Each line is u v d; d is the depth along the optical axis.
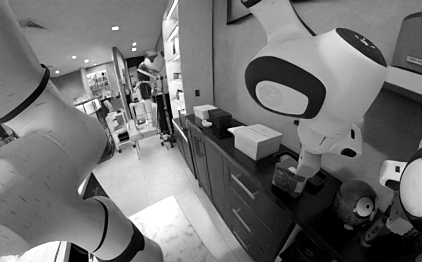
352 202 0.341
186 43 0.849
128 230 0.237
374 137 0.399
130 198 1.526
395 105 0.300
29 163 0.064
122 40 2.278
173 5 0.808
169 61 1.446
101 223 0.167
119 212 0.224
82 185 0.628
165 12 0.918
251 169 0.593
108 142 2.202
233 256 1.138
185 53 0.897
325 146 0.219
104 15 1.039
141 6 1.167
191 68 1.002
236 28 0.697
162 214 0.454
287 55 0.127
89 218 0.142
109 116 1.952
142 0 1.034
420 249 0.284
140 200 1.521
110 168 1.976
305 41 0.116
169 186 1.744
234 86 0.971
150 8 1.295
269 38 0.186
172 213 0.462
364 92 0.112
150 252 0.298
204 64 1.039
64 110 0.102
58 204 0.092
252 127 0.709
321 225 0.394
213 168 1.010
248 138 0.614
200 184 1.620
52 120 0.091
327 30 0.354
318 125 0.191
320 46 0.106
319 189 0.517
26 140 0.067
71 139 0.118
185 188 1.736
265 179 0.548
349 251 0.323
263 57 0.136
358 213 0.331
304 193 0.498
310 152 0.268
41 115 0.079
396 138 0.333
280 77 0.136
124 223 0.229
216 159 0.894
